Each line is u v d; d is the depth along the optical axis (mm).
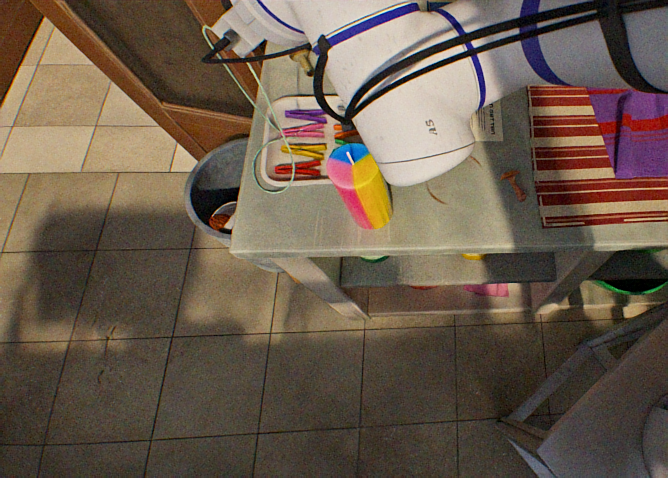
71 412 1230
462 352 1415
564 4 299
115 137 1554
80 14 846
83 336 1306
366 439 1291
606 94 841
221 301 1389
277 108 742
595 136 802
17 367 1254
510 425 1115
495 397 1375
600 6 253
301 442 1269
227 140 1240
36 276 1353
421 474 1274
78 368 1274
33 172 1474
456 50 367
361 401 1329
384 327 1416
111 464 1197
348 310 1250
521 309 1444
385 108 357
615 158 787
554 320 1487
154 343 1322
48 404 1230
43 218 1421
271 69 786
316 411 1304
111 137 1553
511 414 1240
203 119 1135
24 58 1632
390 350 1392
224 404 1283
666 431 638
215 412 1273
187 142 1272
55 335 1298
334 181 557
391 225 702
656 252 1146
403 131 366
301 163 720
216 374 1310
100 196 1469
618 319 1513
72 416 1227
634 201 760
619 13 248
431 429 1321
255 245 665
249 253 665
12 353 1266
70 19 846
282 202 696
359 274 1039
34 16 1659
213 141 1258
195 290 1392
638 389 710
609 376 713
